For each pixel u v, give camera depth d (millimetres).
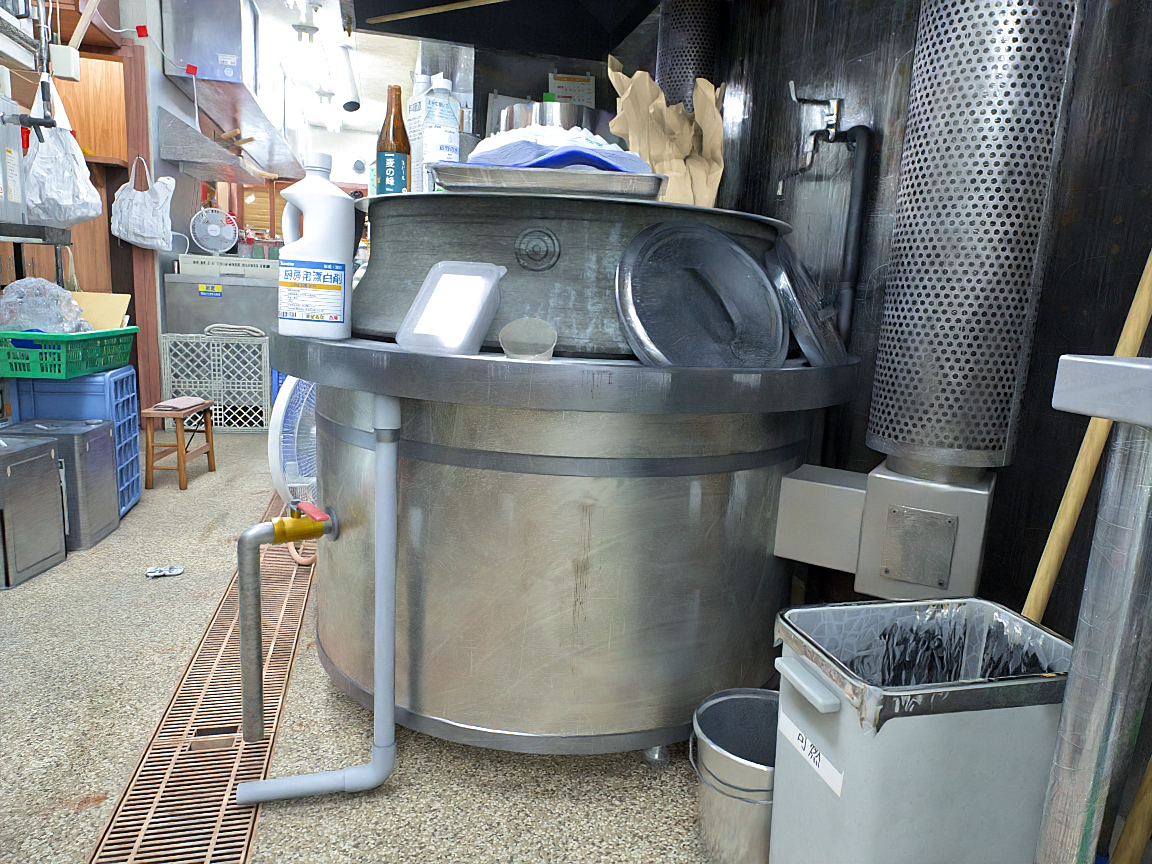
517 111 2564
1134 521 521
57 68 2771
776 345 1155
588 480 1133
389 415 1118
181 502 2742
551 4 3610
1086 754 555
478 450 1135
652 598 1192
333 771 1229
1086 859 567
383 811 1203
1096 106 1182
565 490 1133
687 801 1268
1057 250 1248
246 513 2658
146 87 3659
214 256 3950
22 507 1967
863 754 766
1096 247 1180
